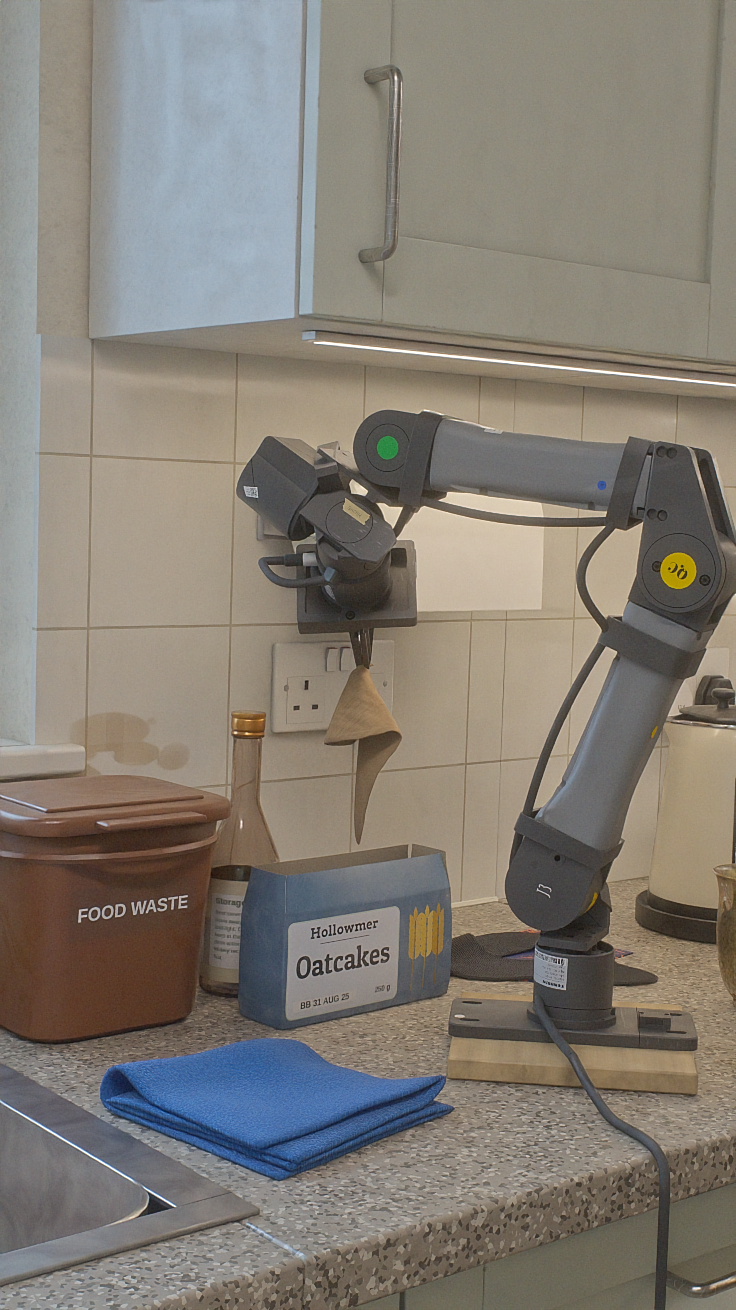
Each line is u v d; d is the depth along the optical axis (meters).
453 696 1.843
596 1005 1.356
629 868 2.036
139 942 1.383
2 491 1.575
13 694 1.570
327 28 1.282
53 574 1.540
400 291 1.345
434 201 1.367
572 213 1.459
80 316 1.544
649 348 1.520
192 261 1.412
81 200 1.535
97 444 1.556
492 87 1.394
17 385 1.548
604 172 1.478
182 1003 1.419
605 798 1.334
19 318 1.541
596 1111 1.249
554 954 1.354
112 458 1.566
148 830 1.372
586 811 1.339
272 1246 1.006
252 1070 1.257
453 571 1.654
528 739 1.917
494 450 1.349
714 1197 1.274
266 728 1.697
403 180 1.346
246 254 1.354
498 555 1.689
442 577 1.647
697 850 1.763
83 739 1.573
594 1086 1.246
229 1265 0.979
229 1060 1.260
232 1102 1.193
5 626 1.578
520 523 1.342
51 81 1.508
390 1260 1.030
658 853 1.805
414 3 1.338
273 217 1.326
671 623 1.302
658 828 1.813
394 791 1.804
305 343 1.514
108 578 1.574
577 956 1.349
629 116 1.490
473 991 1.546
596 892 1.379
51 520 1.534
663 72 1.511
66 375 1.531
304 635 1.716
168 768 1.631
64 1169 1.148
